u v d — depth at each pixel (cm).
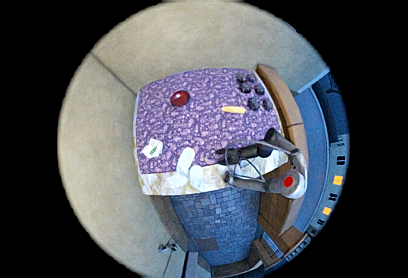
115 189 34.2
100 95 23.7
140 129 57.4
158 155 53.3
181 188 53.0
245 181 31.2
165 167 54.4
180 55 47.3
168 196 114.7
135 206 46.8
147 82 66.5
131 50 20.0
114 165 41.2
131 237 19.0
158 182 53.3
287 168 60.7
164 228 66.5
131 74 44.8
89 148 18.8
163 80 62.4
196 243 102.1
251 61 55.8
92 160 20.2
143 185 52.9
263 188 19.8
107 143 37.2
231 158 38.2
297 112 49.8
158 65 50.8
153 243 33.2
